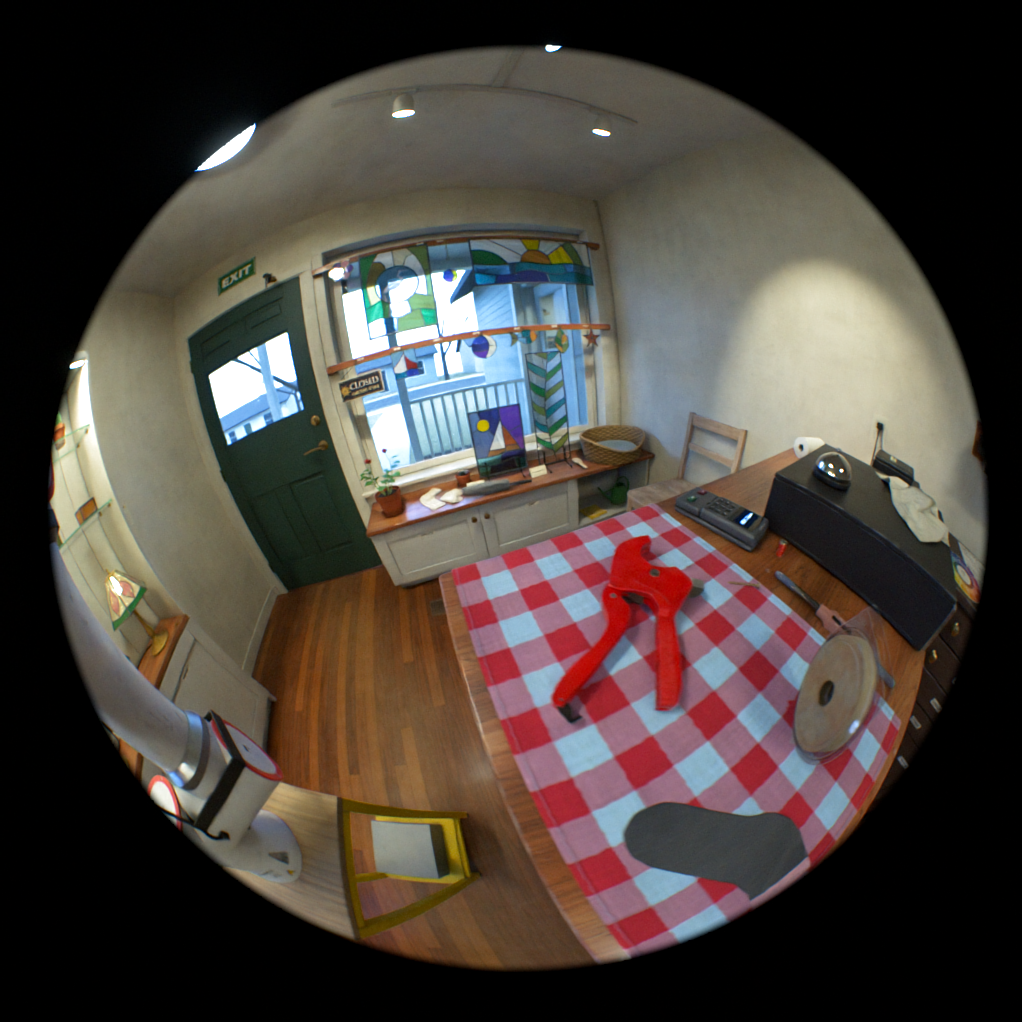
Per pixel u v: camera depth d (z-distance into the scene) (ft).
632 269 4.179
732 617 0.883
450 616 1.143
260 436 3.999
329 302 3.579
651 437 5.846
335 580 5.913
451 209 3.223
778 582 0.949
